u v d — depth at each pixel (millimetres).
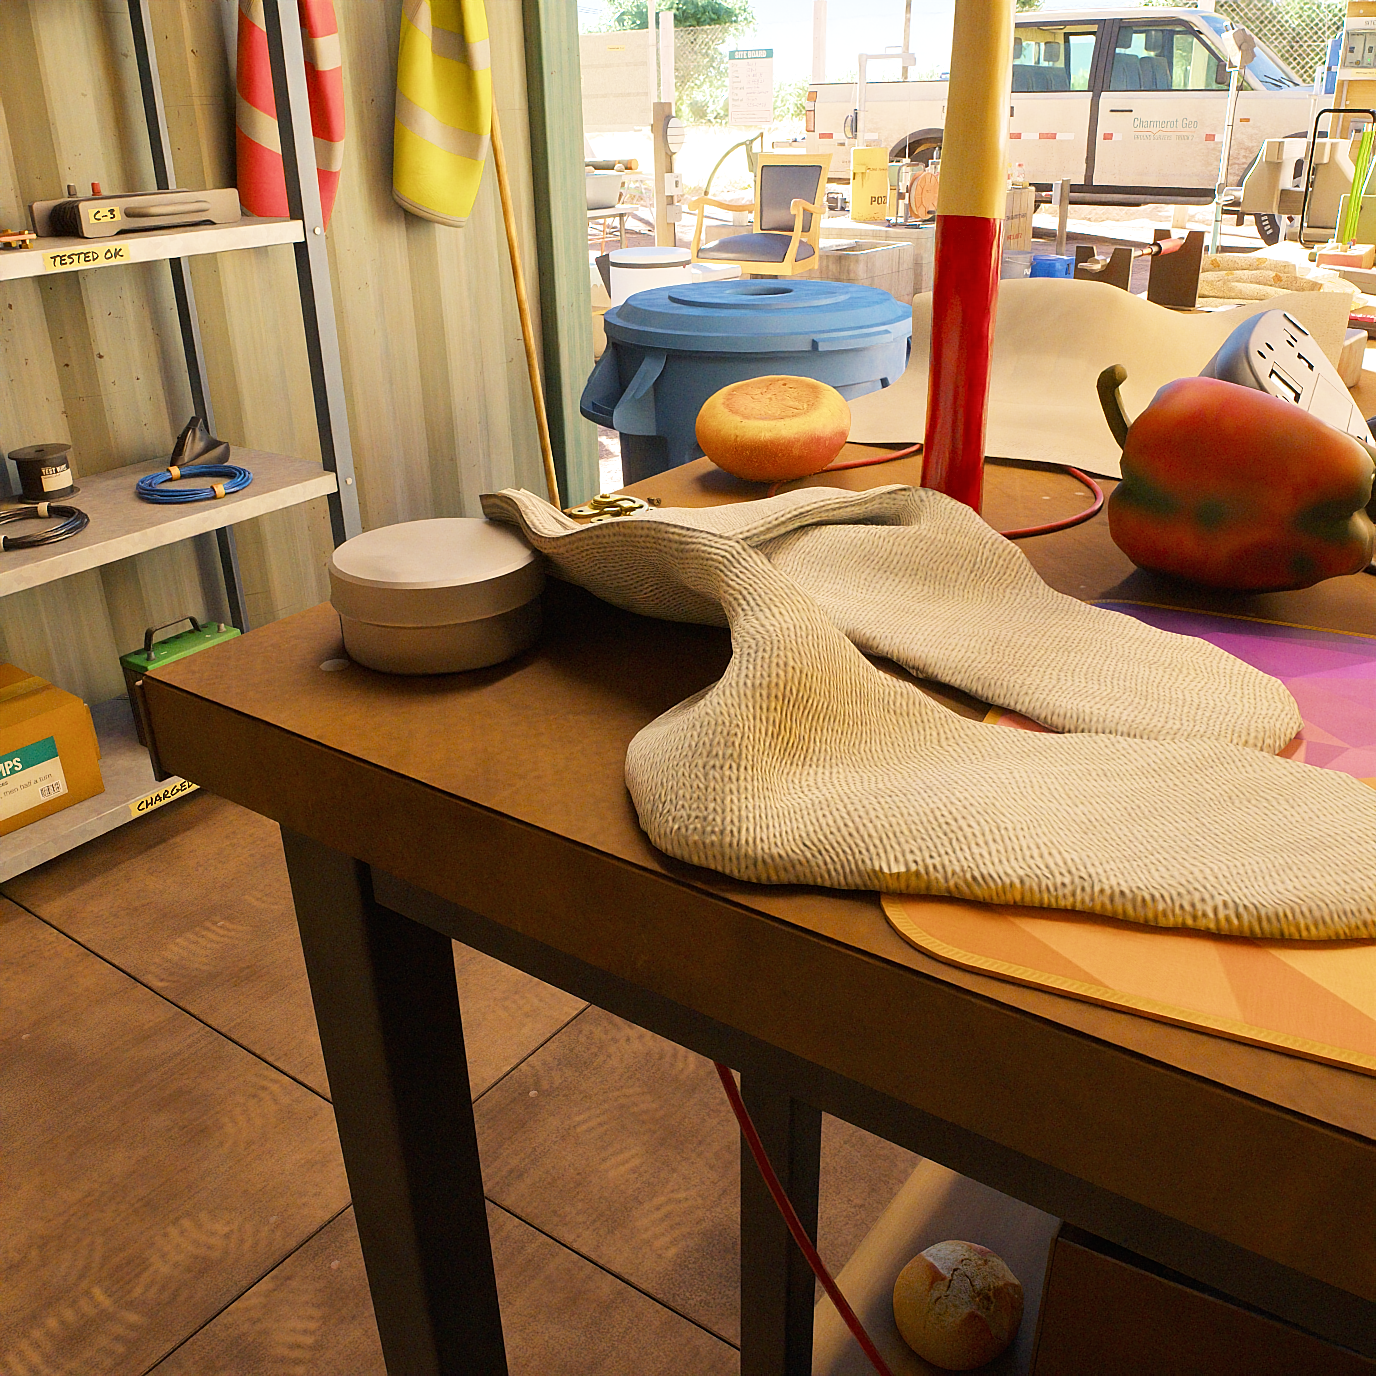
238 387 2326
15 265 1568
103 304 2071
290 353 2443
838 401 580
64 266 1620
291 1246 1284
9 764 1784
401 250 2606
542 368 2991
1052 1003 245
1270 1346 773
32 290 2003
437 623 383
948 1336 914
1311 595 444
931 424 499
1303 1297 257
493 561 396
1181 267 973
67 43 1916
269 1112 1463
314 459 2551
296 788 370
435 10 2369
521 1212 1322
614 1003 358
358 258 2478
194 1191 1352
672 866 293
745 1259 833
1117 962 254
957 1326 915
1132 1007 241
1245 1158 225
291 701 381
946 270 470
